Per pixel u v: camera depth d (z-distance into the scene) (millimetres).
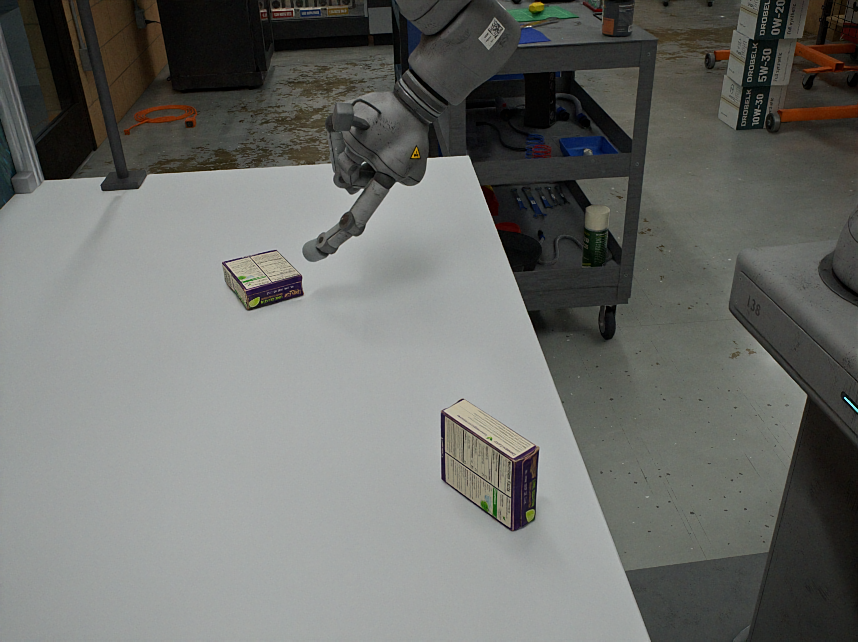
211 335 923
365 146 877
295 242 1131
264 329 930
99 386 842
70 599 603
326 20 5862
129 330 939
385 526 656
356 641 562
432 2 815
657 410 2117
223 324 943
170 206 1261
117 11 4664
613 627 565
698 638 1162
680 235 3024
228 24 4830
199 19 4804
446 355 870
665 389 2195
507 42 856
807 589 931
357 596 596
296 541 645
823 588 914
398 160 884
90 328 946
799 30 3757
